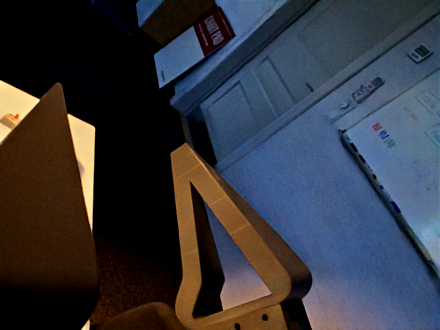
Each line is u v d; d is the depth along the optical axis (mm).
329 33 2116
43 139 67
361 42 1918
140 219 1618
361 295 1243
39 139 66
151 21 2875
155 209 1759
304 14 2344
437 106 1317
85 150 548
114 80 2226
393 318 1148
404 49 1538
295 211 1577
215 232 1864
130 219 1562
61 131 75
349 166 1486
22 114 485
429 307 1094
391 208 1267
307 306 1360
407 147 1330
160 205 1815
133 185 1730
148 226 1635
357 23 1995
